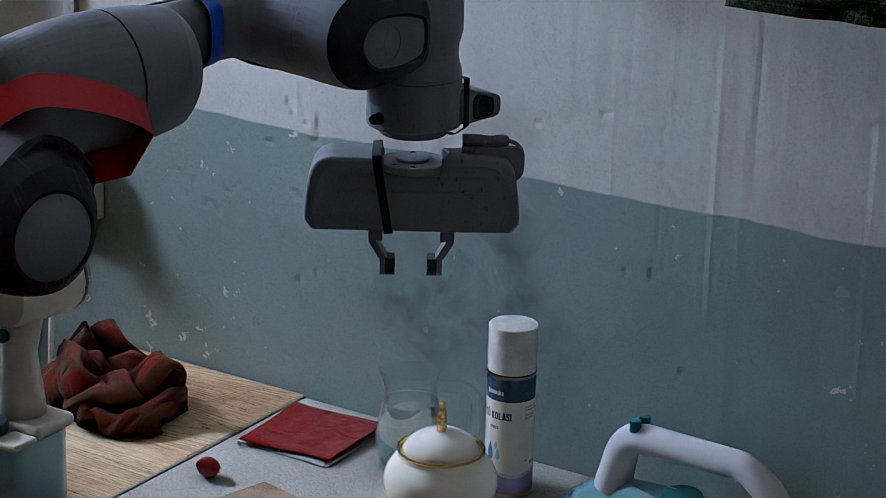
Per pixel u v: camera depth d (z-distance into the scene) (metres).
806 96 2.117
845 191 2.121
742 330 2.224
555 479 2.352
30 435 2.207
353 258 2.478
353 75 1.870
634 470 2.173
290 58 1.903
